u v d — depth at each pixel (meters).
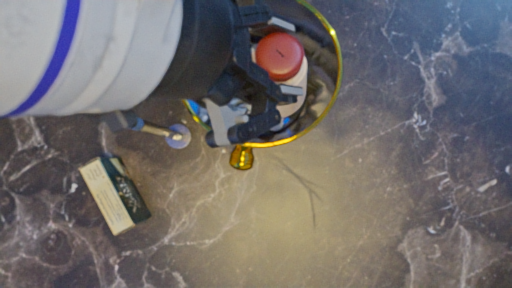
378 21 0.703
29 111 0.168
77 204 0.694
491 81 0.700
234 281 0.689
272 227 0.692
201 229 0.692
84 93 0.174
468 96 0.699
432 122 0.697
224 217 0.693
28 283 0.690
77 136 0.698
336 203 0.693
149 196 0.694
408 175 0.694
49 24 0.140
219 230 0.692
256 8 0.299
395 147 0.696
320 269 0.690
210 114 0.276
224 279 0.689
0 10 0.127
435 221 0.692
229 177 0.695
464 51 0.701
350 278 0.689
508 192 0.693
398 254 0.690
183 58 0.213
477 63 0.701
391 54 0.701
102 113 0.210
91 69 0.164
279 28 0.339
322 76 0.581
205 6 0.218
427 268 0.689
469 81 0.700
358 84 0.700
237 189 0.694
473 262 0.689
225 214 0.693
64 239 0.692
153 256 0.691
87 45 0.156
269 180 0.695
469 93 0.699
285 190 0.694
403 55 0.701
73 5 0.144
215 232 0.692
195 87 0.240
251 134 0.284
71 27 0.147
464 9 0.704
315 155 0.696
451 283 0.688
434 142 0.696
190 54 0.215
